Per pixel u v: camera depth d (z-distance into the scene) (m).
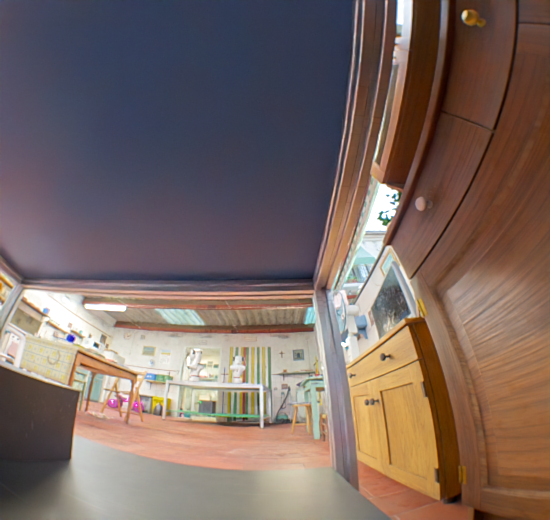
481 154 0.248
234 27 0.173
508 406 0.175
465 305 0.327
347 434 0.358
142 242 0.520
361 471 0.621
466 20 0.100
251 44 0.199
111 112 0.258
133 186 0.388
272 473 0.305
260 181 0.402
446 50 0.194
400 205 0.525
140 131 0.298
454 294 0.359
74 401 0.253
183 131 0.310
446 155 0.334
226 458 0.975
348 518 0.107
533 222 0.182
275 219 0.479
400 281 0.904
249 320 5.366
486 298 0.276
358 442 0.794
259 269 0.623
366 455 0.664
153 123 0.291
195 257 0.574
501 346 0.229
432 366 0.471
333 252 0.518
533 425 0.116
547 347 0.146
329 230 0.454
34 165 0.299
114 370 1.851
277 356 5.109
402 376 0.556
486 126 0.215
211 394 6.035
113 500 0.100
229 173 0.385
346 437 0.358
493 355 0.241
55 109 0.220
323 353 0.511
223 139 0.329
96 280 0.653
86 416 1.480
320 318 0.571
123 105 0.253
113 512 0.075
